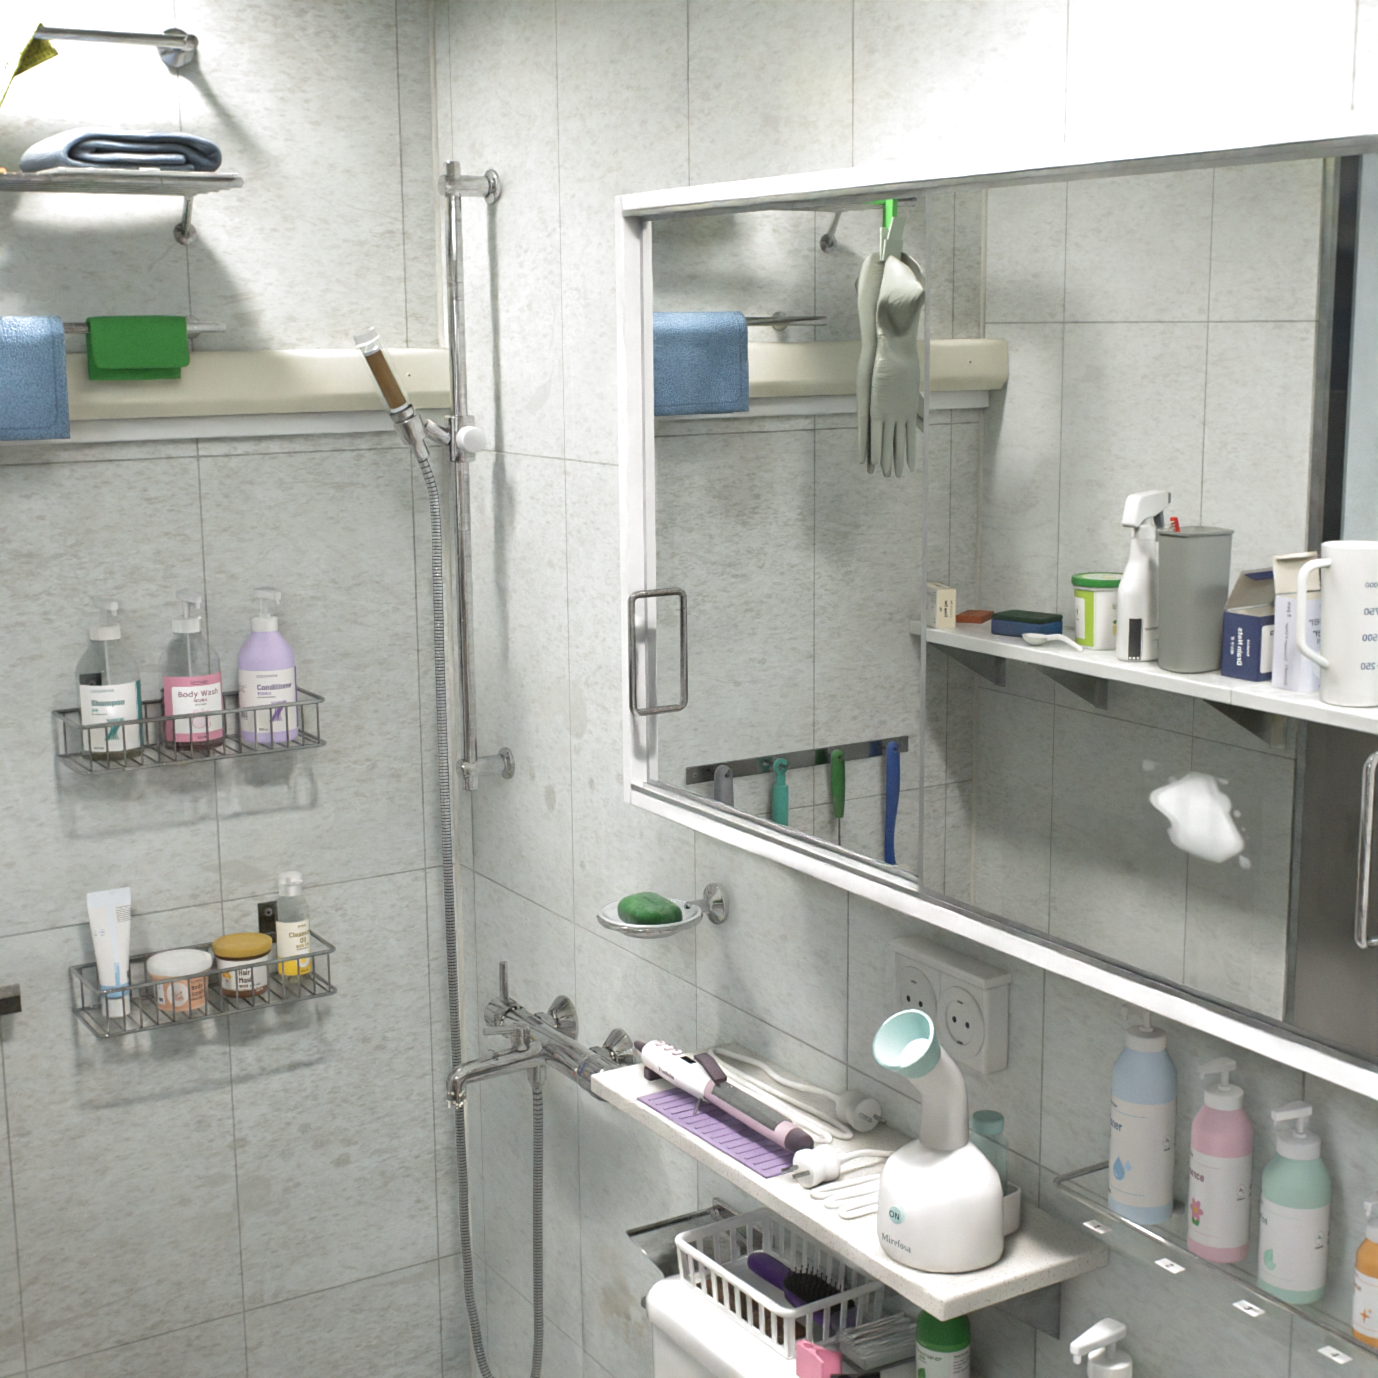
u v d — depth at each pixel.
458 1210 2.977
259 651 2.586
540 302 2.499
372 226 2.676
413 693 2.812
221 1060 2.743
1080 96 1.655
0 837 2.539
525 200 2.505
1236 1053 1.616
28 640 2.520
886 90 1.871
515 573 2.637
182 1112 2.724
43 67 2.427
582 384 2.429
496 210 2.576
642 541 2.023
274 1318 2.844
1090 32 1.638
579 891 2.574
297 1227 2.842
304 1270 2.858
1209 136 1.306
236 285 2.592
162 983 2.548
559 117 2.409
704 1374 2.014
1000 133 1.743
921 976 1.914
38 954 2.587
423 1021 2.898
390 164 2.677
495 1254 2.922
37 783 2.553
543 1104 2.731
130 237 2.512
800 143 1.996
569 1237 2.705
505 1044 2.817
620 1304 2.596
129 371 2.436
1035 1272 1.726
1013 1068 1.861
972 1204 1.708
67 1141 2.645
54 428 2.374
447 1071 2.932
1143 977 1.441
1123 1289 1.762
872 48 1.883
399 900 2.849
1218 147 1.300
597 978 2.557
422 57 2.678
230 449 2.620
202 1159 2.750
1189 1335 1.697
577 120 2.373
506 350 2.592
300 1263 2.853
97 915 2.563
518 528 2.616
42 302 2.467
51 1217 2.649
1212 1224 1.555
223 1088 2.750
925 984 1.910
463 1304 3.007
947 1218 1.706
